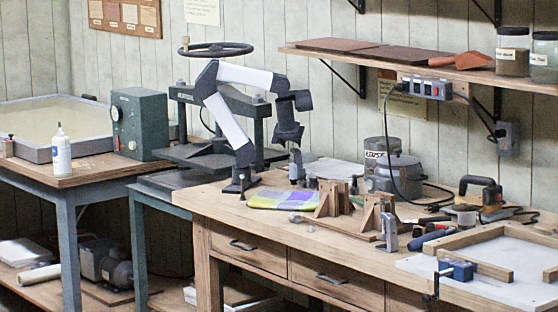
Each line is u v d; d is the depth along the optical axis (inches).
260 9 179.12
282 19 175.20
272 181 155.99
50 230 230.51
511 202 142.43
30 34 225.24
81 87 229.46
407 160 144.80
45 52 227.87
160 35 202.22
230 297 170.93
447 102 150.50
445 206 141.63
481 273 114.28
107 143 185.73
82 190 173.99
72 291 175.40
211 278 152.18
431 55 142.85
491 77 130.60
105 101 222.47
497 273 112.55
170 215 209.76
